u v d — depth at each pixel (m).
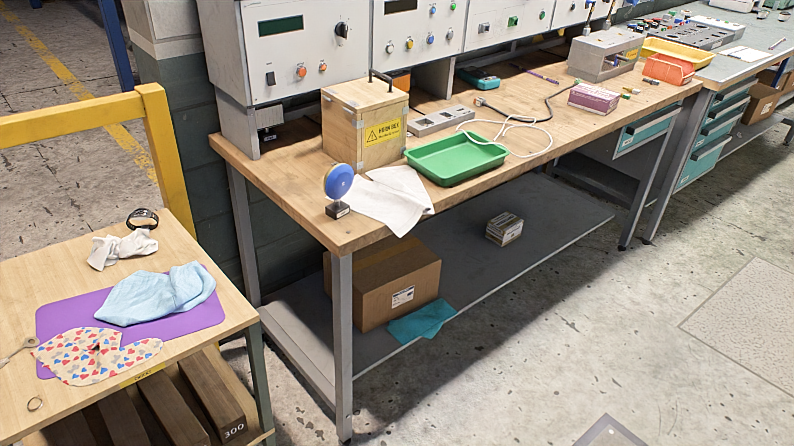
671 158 2.620
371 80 1.560
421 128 1.731
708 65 2.446
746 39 2.803
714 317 2.425
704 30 2.741
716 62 2.485
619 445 1.883
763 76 4.101
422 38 1.738
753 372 2.183
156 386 1.526
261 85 1.442
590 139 1.852
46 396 1.066
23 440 1.462
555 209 2.750
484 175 1.562
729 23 2.820
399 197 1.410
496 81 2.092
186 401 1.578
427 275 2.065
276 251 2.115
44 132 1.329
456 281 2.267
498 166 1.609
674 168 2.582
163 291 1.278
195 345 1.184
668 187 2.638
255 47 1.380
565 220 2.674
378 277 1.965
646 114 2.057
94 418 1.522
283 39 1.421
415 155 1.601
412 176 1.531
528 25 2.061
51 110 1.335
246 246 1.910
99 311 1.233
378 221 1.352
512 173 1.623
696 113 2.421
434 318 2.064
